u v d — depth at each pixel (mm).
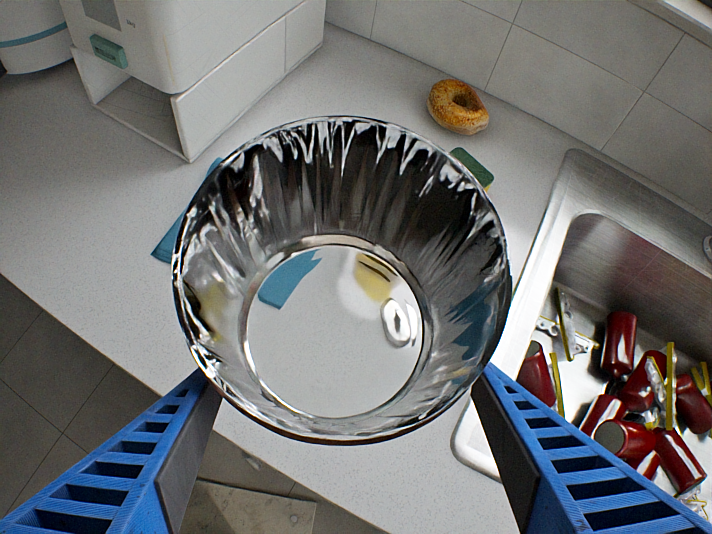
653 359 605
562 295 743
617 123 632
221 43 497
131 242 515
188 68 472
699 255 610
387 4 672
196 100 515
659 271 638
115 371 1256
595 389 679
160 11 397
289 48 633
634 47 538
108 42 460
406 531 409
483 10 608
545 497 81
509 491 98
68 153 564
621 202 635
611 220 622
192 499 1116
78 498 79
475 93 664
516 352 506
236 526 1100
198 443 108
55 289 476
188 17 428
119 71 603
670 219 634
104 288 485
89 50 497
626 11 509
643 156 648
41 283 477
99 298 479
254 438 434
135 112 598
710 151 580
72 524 71
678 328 692
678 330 695
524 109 698
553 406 659
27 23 538
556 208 610
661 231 620
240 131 611
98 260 500
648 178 670
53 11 550
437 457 446
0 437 1113
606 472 82
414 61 724
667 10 467
